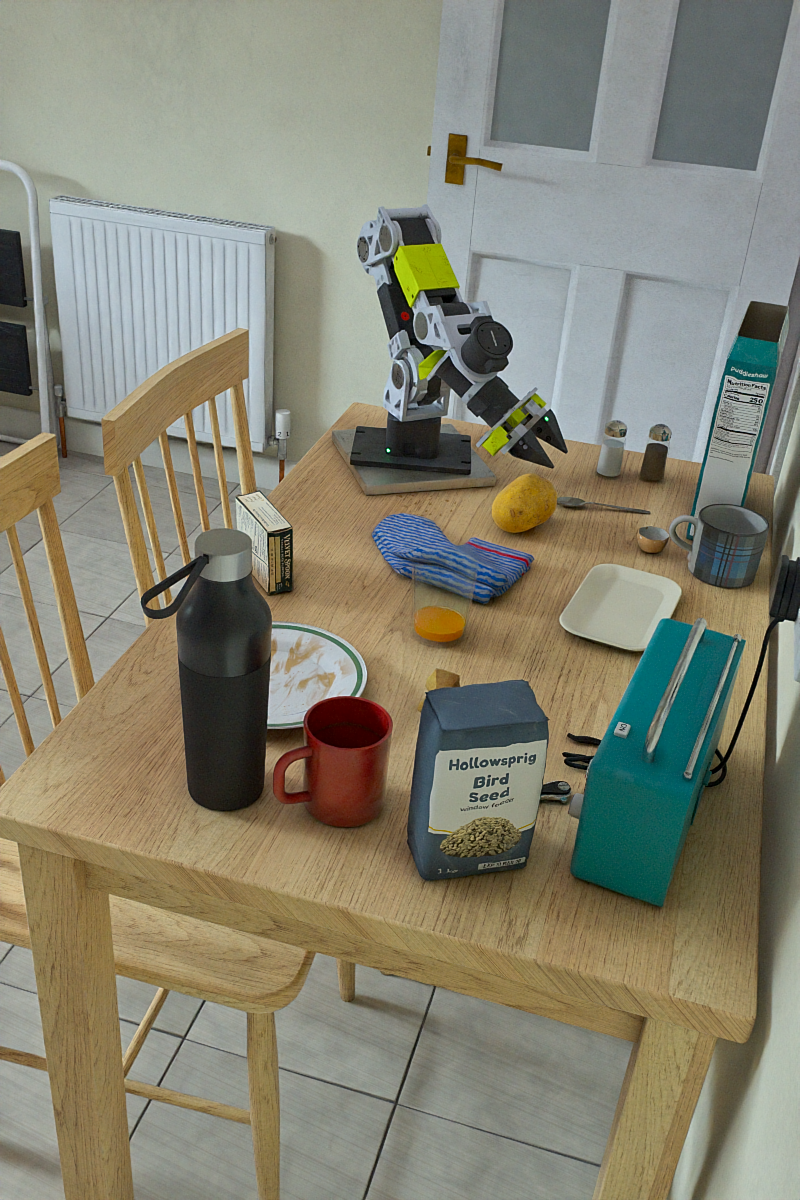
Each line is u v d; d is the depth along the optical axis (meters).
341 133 2.814
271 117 2.844
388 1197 1.563
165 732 1.182
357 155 2.829
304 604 1.409
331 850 1.054
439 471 1.717
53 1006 1.220
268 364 3.092
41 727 2.359
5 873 1.400
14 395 3.461
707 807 1.140
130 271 3.047
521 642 1.370
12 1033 1.741
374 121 2.779
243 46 2.780
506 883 1.033
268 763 1.151
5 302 3.160
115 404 3.260
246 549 0.967
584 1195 1.585
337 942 1.076
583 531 1.624
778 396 2.713
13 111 3.026
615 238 2.587
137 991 1.821
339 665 1.279
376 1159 1.611
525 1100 1.703
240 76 2.817
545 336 2.751
